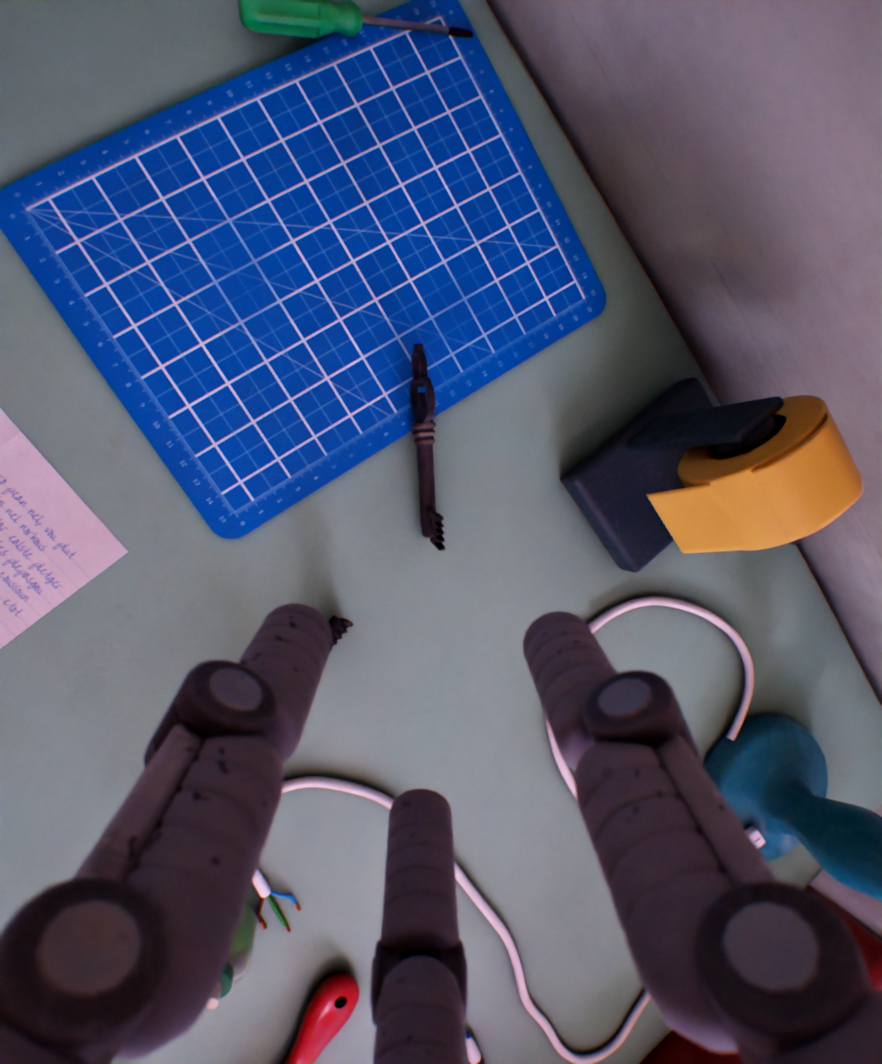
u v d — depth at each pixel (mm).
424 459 356
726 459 308
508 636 406
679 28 290
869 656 508
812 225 304
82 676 331
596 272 398
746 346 395
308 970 388
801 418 293
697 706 459
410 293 361
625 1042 474
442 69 352
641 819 75
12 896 331
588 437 409
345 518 366
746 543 312
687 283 399
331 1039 385
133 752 343
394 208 353
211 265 327
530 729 418
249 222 330
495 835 419
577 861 441
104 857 62
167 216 318
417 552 381
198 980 57
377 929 400
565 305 391
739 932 57
